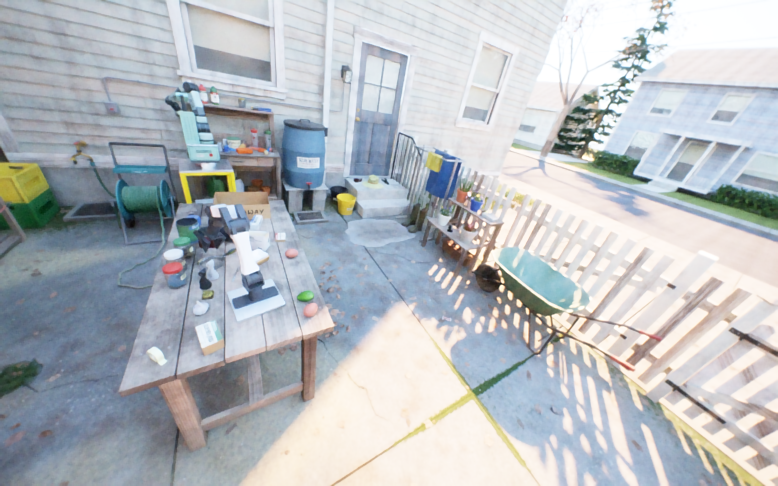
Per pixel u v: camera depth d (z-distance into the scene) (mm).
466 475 1422
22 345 1579
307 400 1596
